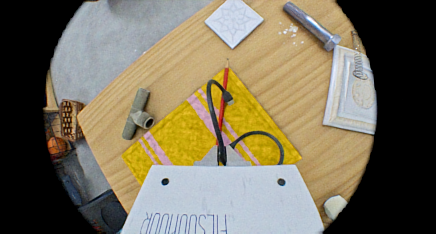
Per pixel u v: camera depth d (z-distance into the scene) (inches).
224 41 9.48
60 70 60.22
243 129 9.33
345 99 7.90
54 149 49.83
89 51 55.48
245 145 9.33
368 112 7.68
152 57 10.62
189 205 3.54
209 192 3.85
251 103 9.15
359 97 7.70
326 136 8.48
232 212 3.32
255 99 9.11
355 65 7.68
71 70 58.15
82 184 59.15
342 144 8.27
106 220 31.26
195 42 9.94
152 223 3.12
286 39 8.78
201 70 9.92
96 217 32.08
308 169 8.74
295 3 8.54
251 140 9.25
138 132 11.04
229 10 9.13
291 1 8.59
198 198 3.71
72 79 58.04
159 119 10.65
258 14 9.06
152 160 10.69
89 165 57.30
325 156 8.51
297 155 8.71
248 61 9.30
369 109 7.65
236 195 3.72
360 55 7.42
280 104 9.00
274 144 8.98
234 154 6.00
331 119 8.08
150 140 10.67
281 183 3.84
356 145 8.05
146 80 10.77
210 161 5.48
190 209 3.45
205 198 3.70
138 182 11.22
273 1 8.82
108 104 11.56
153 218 3.23
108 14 53.19
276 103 9.04
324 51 8.33
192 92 10.09
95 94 55.10
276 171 4.30
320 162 8.58
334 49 8.13
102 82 54.17
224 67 9.61
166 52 10.39
